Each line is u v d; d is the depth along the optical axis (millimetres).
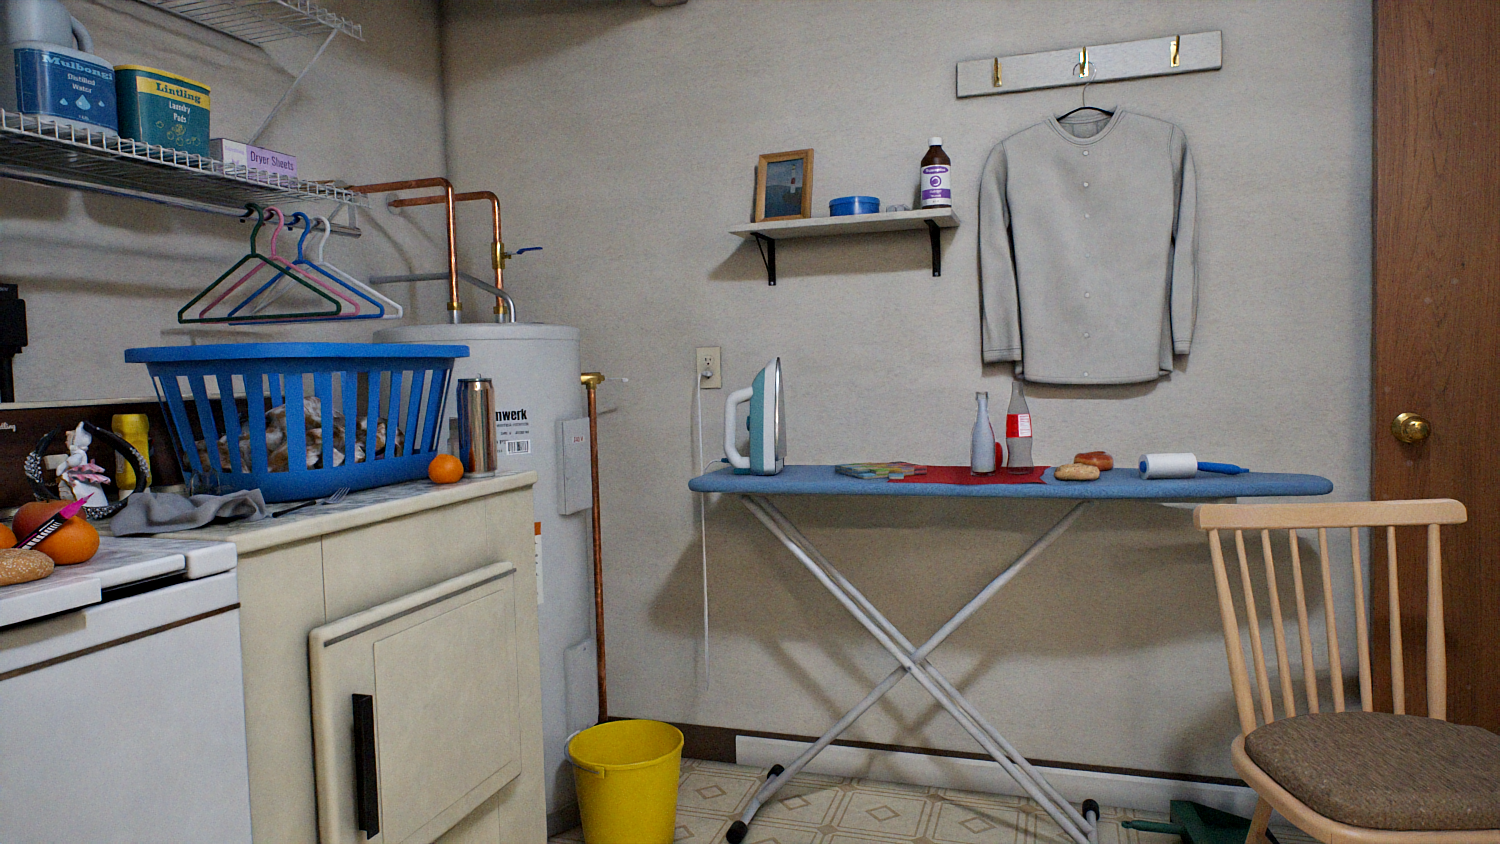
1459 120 1896
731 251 2558
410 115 2669
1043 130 2234
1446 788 1363
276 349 1384
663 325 2634
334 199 1980
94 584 938
